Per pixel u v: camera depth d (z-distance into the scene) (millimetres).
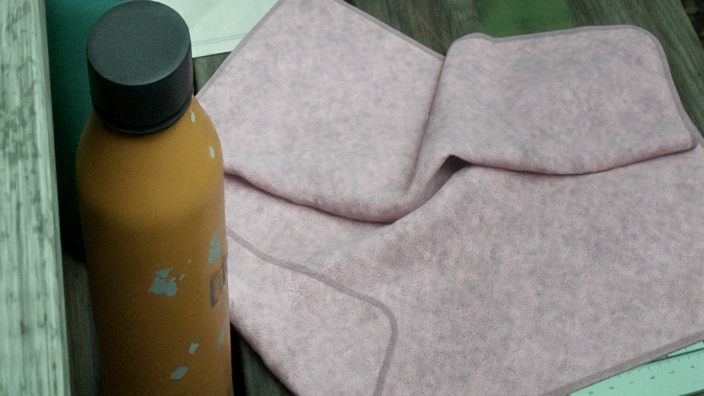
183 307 651
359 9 935
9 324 274
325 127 870
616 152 810
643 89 845
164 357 669
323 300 778
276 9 944
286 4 946
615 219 784
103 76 593
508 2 919
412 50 903
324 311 775
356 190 815
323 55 911
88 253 660
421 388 735
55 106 761
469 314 760
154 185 612
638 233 775
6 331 273
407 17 926
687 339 723
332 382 740
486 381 730
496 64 879
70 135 768
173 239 624
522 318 751
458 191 791
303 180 831
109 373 701
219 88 905
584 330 738
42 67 323
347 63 903
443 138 804
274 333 763
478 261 781
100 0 716
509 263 776
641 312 739
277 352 755
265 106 889
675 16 890
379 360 749
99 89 600
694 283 745
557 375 723
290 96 891
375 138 856
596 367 722
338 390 736
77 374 778
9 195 296
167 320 653
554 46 883
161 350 666
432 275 782
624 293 750
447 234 787
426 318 764
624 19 895
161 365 672
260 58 917
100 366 720
